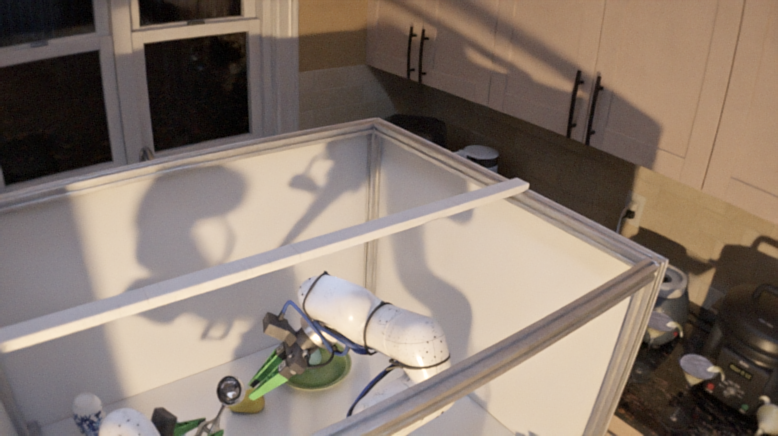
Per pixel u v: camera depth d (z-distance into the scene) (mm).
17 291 1103
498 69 1750
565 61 1549
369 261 1700
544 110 1647
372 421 588
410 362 801
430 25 1944
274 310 1589
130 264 1260
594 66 1468
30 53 1540
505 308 1298
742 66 1137
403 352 802
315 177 1493
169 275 1337
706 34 1195
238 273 803
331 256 1639
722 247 1594
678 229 1710
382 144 1547
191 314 1421
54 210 1098
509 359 699
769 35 1070
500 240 1260
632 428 1300
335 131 1436
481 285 1349
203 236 1355
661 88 1333
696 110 1270
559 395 1213
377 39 2219
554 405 1233
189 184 1278
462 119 2401
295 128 2207
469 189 1304
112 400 1363
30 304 1133
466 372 665
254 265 822
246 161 1348
